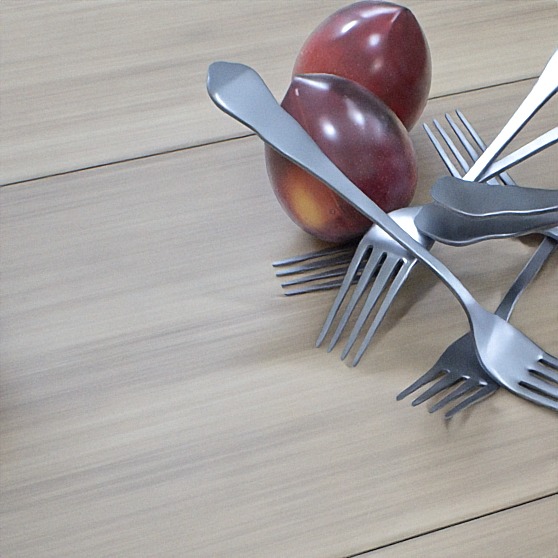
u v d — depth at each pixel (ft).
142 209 1.394
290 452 1.168
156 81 1.560
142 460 1.155
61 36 1.619
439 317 1.297
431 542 1.106
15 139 1.470
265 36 1.637
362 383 1.230
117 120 1.502
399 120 1.303
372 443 1.179
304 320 1.286
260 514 1.119
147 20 1.652
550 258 1.366
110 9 1.666
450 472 1.160
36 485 1.131
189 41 1.623
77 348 1.247
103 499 1.123
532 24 1.683
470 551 1.101
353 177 1.254
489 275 1.343
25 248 1.343
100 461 1.152
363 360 1.251
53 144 1.466
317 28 1.392
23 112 1.506
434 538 1.109
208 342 1.260
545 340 1.281
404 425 1.196
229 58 1.600
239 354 1.250
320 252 1.350
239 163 1.456
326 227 1.294
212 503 1.125
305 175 1.257
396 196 1.290
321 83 1.257
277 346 1.260
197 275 1.325
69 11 1.659
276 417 1.196
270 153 1.279
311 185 1.260
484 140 1.505
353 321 1.288
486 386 1.219
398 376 1.239
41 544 1.088
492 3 1.715
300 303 1.303
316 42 1.377
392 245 1.244
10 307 1.282
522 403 1.221
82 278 1.315
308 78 1.261
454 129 1.435
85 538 1.094
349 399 1.216
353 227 1.296
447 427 1.196
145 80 1.560
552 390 1.223
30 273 1.317
